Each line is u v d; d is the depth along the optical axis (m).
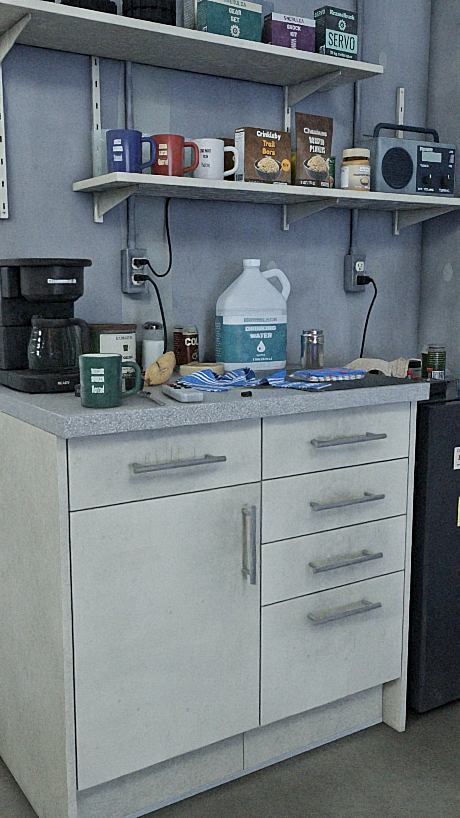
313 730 1.999
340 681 1.936
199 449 1.635
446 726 2.104
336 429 1.825
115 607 1.579
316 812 1.765
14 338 1.804
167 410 1.538
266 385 1.857
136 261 2.057
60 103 1.956
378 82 2.472
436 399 2.058
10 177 1.916
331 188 2.277
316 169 2.108
